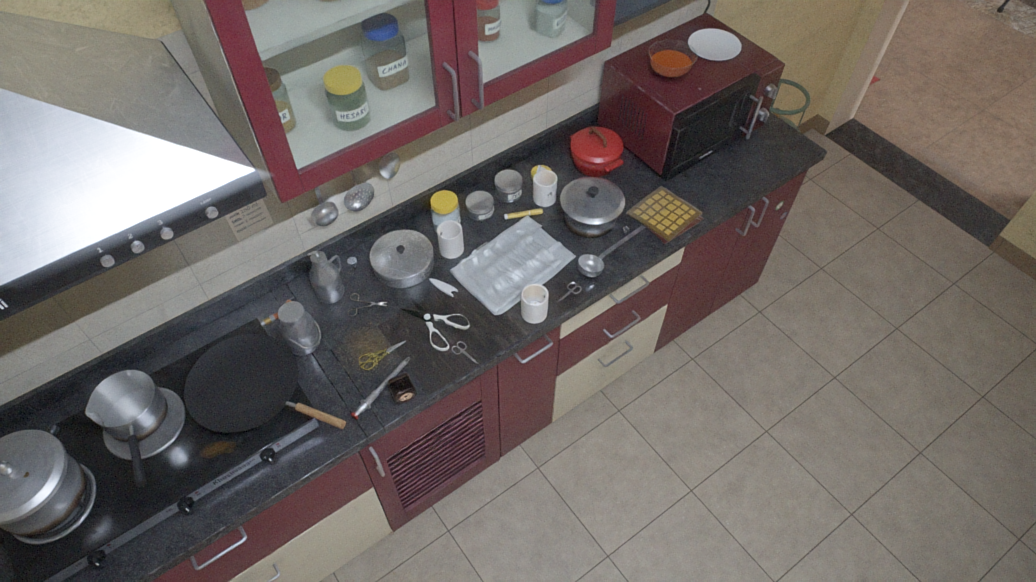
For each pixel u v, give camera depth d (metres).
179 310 1.994
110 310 1.852
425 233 2.259
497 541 2.545
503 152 2.370
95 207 1.152
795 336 3.033
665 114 2.204
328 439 1.852
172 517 1.737
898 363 2.951
